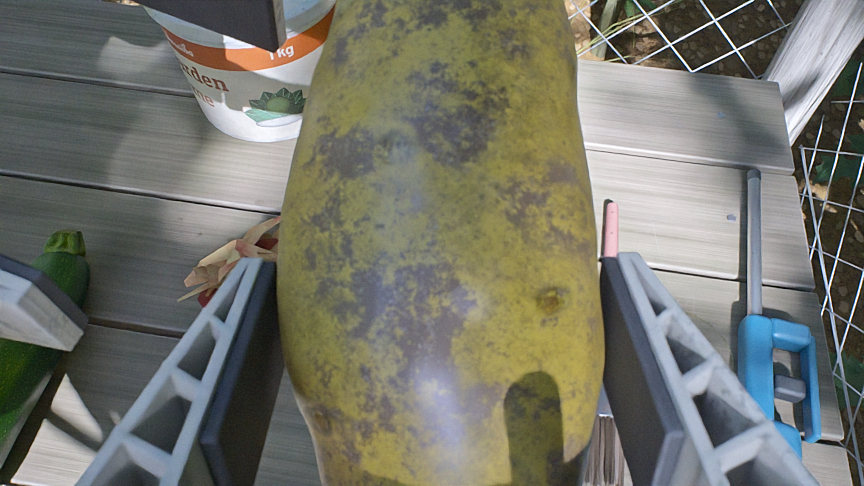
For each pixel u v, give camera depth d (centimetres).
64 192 45.6
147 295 41.1
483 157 7.9
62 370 38.4
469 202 7.8
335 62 8.7
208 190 46.0
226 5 11.3
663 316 8.1
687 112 50.6
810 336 38.3
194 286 41.5
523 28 8.4
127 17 56.2
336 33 9.0
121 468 6.7
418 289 7.8
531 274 7.8
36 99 50.7
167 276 41.9
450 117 7.9
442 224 7.8
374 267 7.9
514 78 8.2
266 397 8.8
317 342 8.1
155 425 7.3
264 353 8.7
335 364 8.0
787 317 40.8
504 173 7.9
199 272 38.6
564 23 9.0
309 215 8.5
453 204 7.8
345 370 7.9
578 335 8.3
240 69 41.7
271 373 9.0
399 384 7.6
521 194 7.9
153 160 47.4
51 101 50.6
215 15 11.6
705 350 7.6
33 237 43.5
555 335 8.0
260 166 47.2
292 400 37.5
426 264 7.8
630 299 8.5
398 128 7.9
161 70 52.6
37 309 8.0
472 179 7.8
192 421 6.9
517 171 8.0
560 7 9.1
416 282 7.8
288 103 45.3
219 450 6.9
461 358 7.6
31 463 35.5
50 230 43.8
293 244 8.6
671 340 8.3
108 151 47.9
